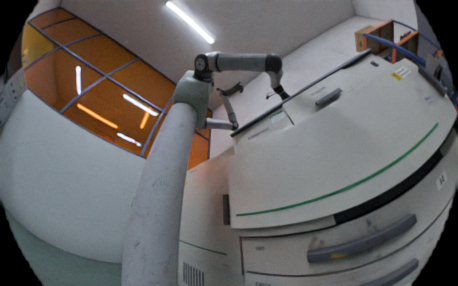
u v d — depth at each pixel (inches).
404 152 3.63
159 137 13.82
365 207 6.16
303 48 66.33
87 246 13.77
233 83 101.24
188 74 22.18
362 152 7.22
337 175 8.41
